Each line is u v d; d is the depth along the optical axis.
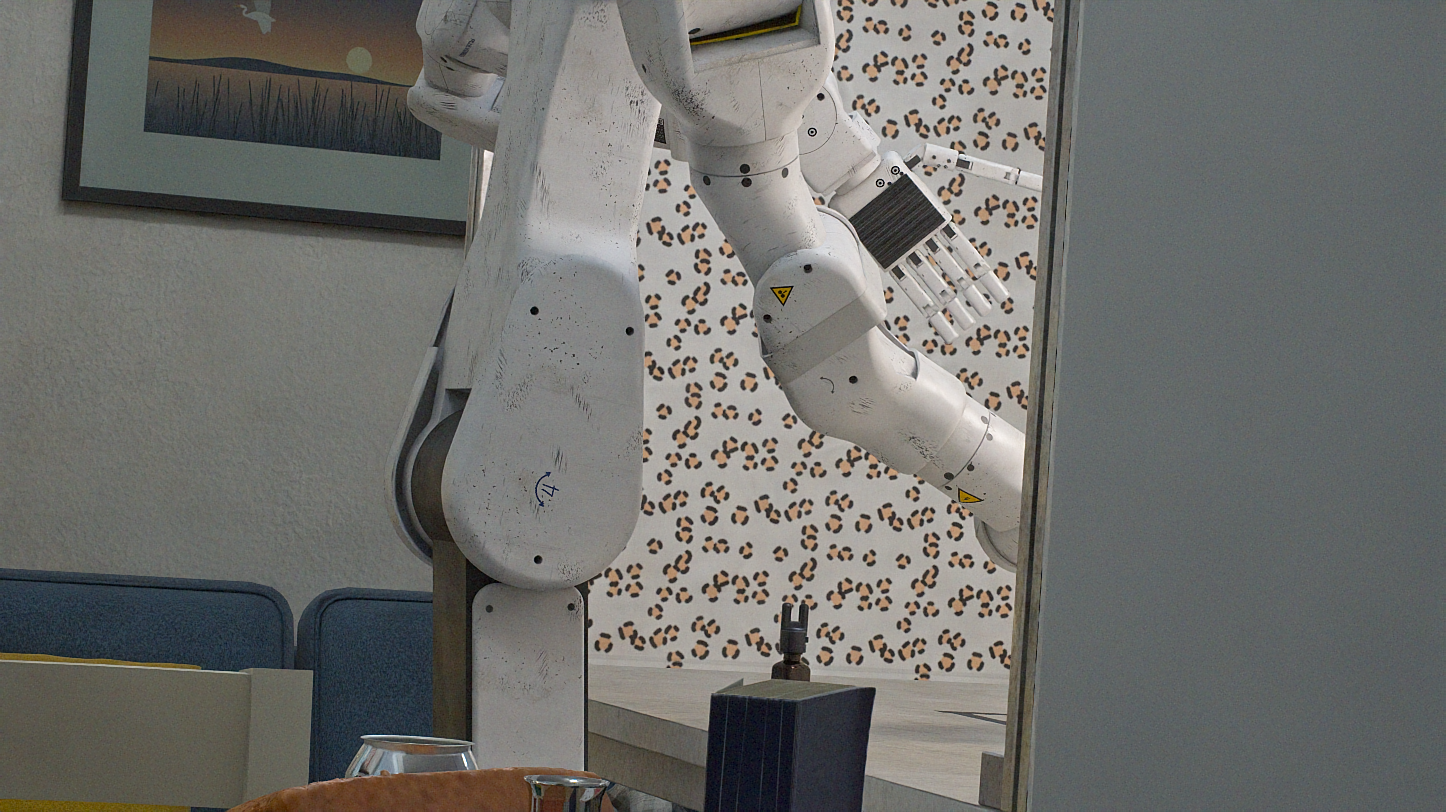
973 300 3.172
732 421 3.687
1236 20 2.267
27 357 4.693
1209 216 2.261
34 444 4.696
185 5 4.750
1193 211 2.257
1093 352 2.233
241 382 4.789
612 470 2.734
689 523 3.671
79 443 4.716
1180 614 2.254
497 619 2.757
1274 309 2.277
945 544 3.770
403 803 1.452
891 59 3.748
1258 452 2.273
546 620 2.771
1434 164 2.318
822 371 2.697
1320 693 2.289
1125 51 2.240
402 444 2.864
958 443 2.756
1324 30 2.289
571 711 2.779
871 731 2.920
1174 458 2.253
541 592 2.770
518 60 2.846
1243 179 2.269
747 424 3.693
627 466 2.739
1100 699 2.235
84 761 1.845
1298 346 2.283
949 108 3.771
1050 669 2.223
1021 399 3.801
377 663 4.530
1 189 4.682
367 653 4.530
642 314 2.746
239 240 4.788
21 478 4.691
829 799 1.180
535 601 2.768
